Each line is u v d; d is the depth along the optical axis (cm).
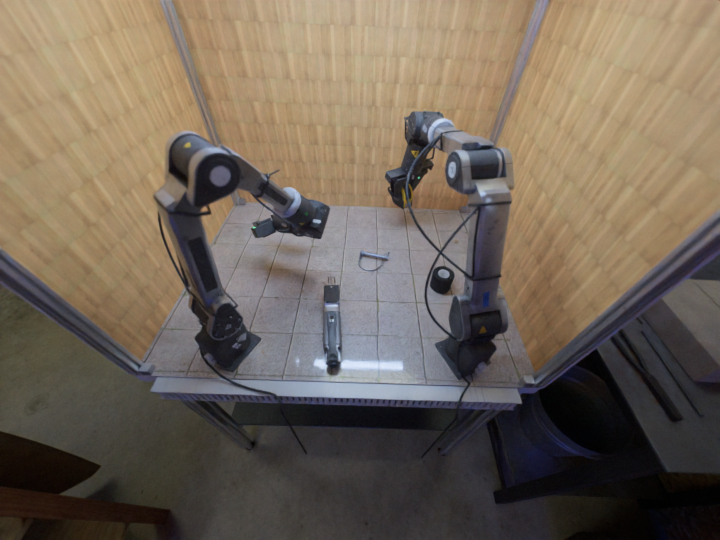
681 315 60.2
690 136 33.2
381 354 62.9
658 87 37.1
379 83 74.0
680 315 60.2
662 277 34.0
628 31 41.7
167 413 122.7
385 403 58.8
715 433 50.4
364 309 71.1
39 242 40.7
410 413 104.2
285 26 66.1
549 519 102.5
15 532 57.7
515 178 72.0
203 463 110.9
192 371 59.1
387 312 70.7
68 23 43.6
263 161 90.3
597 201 46.3
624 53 42.3
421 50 68.8
